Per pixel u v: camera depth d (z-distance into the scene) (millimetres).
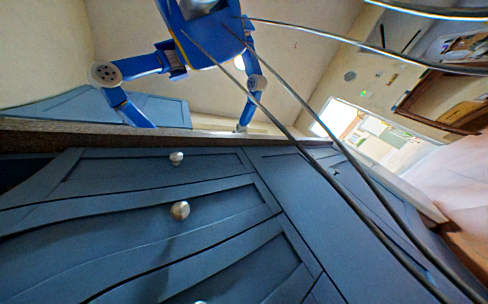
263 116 2801
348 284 191
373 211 428
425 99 1499
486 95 1106
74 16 762
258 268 186
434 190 840
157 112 984
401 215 487
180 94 1705
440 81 1391
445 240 511
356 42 168
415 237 80
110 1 883
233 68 1826
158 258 148
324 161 688
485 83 1191
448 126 1210
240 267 179
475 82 1225
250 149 501
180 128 928
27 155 187
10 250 113
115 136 258
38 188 148
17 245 115
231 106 2240
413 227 422
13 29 512
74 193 162
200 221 220
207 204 254
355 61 2277
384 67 1892
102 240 140
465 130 1133
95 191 179
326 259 223
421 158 1642
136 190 214
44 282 101
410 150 2700
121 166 244
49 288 100
